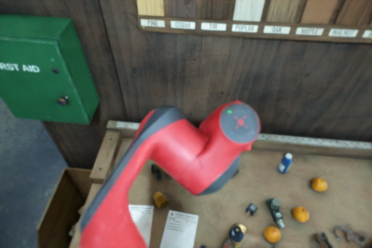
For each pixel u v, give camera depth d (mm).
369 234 961
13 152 2238
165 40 910
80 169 1554
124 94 1122
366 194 1052
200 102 1108
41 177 2096
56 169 2138
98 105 1191
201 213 1006
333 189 1064
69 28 880
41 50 834
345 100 1020
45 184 2060
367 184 1077
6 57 871
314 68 930
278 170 1107
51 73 900
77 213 1760
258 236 956
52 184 2060
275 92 1026
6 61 883
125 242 360
